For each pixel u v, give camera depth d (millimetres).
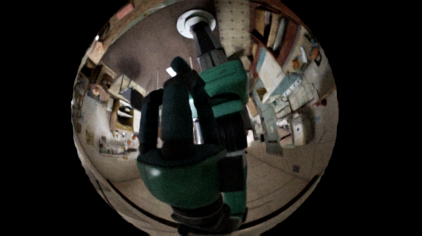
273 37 521
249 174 1881
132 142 2352
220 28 846
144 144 60
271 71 885
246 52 1297
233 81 210
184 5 419
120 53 699
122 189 751
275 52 664
